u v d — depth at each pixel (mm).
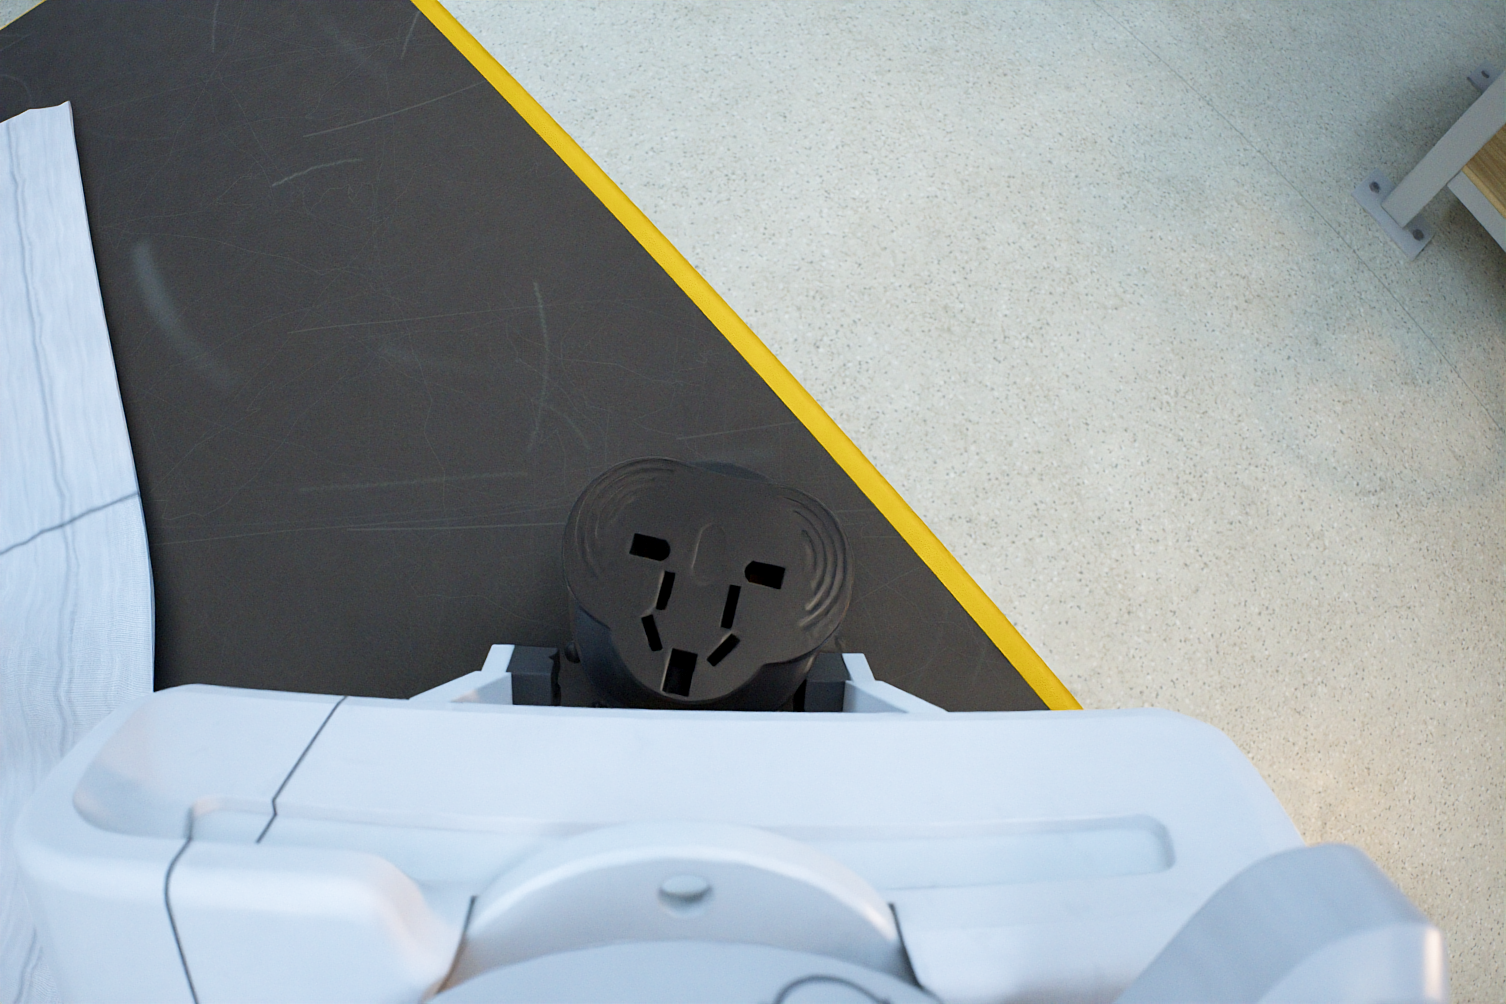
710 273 1199
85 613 234
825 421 278
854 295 1200
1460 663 1093
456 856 133
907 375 1170
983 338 1192
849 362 1171
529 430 268
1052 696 256
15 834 109
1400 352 1233
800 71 1309
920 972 112
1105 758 161
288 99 301
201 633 246
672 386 274
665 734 165
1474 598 1123
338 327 275
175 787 136
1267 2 1444
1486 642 1104
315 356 272
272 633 247
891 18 1352
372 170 293
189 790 136
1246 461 1162
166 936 103
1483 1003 955
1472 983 963
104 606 237
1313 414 1190
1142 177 1289
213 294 277
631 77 1291
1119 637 1085
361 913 103
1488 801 1037
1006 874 134
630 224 293
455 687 196
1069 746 165
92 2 317
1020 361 1185
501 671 206
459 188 291
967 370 1177
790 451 270
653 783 151
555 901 113
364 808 138
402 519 259
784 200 1238
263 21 313
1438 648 1098
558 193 292
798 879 113
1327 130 1356
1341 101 1382
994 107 1309
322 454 263
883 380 1167
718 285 1195
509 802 143
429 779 147
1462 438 1197
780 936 116
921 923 120
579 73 1290
